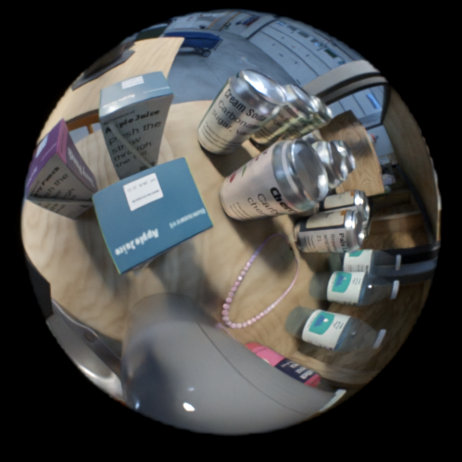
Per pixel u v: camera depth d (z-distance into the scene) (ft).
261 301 0.730
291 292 0.841
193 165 0.630
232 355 0.210
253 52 7.343
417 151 0.471
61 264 0.298
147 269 0.504
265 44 7.584
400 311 0.536
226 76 5.192
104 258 0.423
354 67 0.277
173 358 0.172
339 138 1.195
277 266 0.798
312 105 0.518
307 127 0.755
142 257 0.179
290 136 0.882
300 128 0.785
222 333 0.313
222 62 5.261
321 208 0.934
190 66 4.294
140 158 0.374
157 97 0.200
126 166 0.382
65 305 0.259
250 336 0.678
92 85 0.304
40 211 0.224
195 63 4.433
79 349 0.197
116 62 0.329
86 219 0.395
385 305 0.824
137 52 0.426
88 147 0.389
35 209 0.190
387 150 6.291
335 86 0.571
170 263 0.549
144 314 0.339
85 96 0.304
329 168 0.493
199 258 0.607
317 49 4.519
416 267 0.459
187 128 0.628
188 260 0.584
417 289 0.440
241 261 0.696
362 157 1.069
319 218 0.729
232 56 5.801
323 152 0.492
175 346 0.208
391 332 0.445
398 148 1.778
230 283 0.659
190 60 4.310
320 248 0.718
